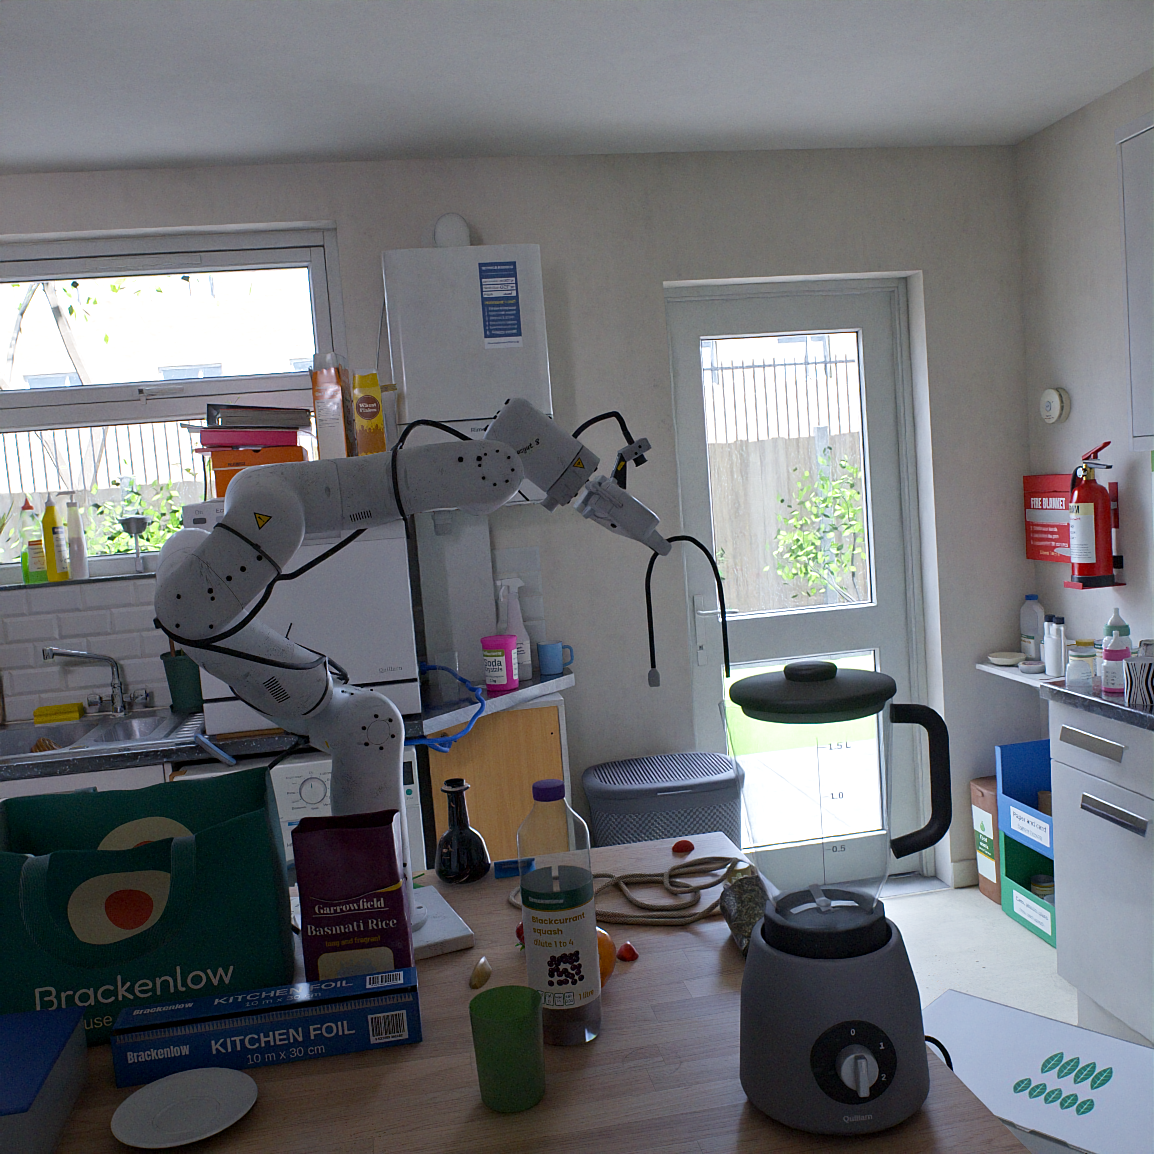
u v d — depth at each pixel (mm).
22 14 2106
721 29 2460
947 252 3548
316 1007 1117
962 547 3632
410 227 3264
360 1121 1000
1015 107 3169
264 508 1143
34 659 3175
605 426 3405
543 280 3340
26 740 3066
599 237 3359
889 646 3783
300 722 1434
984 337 3591
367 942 1221
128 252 3241
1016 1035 2030
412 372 2964
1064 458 3460
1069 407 3403
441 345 2971
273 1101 1044
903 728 3814
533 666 3416
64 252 3211
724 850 1654
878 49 2646
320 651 2777
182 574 1145
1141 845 2354
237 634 1265
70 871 1152
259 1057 1110
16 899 1154
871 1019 906
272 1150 963
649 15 2356
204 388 3317
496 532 3373
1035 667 3386
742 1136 933
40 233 3100
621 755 3491
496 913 1475
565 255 3346
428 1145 955
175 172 3143
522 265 2991
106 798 1344
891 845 974
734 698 941
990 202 3560
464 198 3283
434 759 3091
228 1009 1119
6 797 2625
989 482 3631
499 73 2625
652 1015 1160
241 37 2303
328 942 1216
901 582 3772
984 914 3475
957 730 3678
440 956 1350
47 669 3180
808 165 3451
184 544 1215
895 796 3828
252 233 3290
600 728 3473
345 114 2822
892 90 2951
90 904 1181
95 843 1324
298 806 2701
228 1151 966
